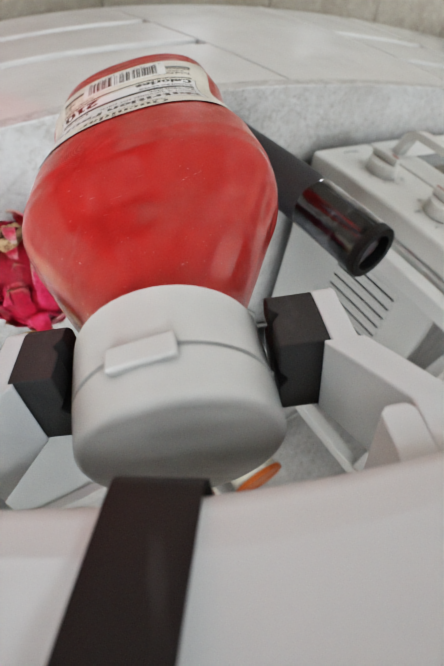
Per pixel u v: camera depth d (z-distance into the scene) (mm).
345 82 455
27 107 354
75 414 66
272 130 445
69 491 544
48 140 310
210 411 60
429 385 58
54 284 95
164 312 68
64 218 97
